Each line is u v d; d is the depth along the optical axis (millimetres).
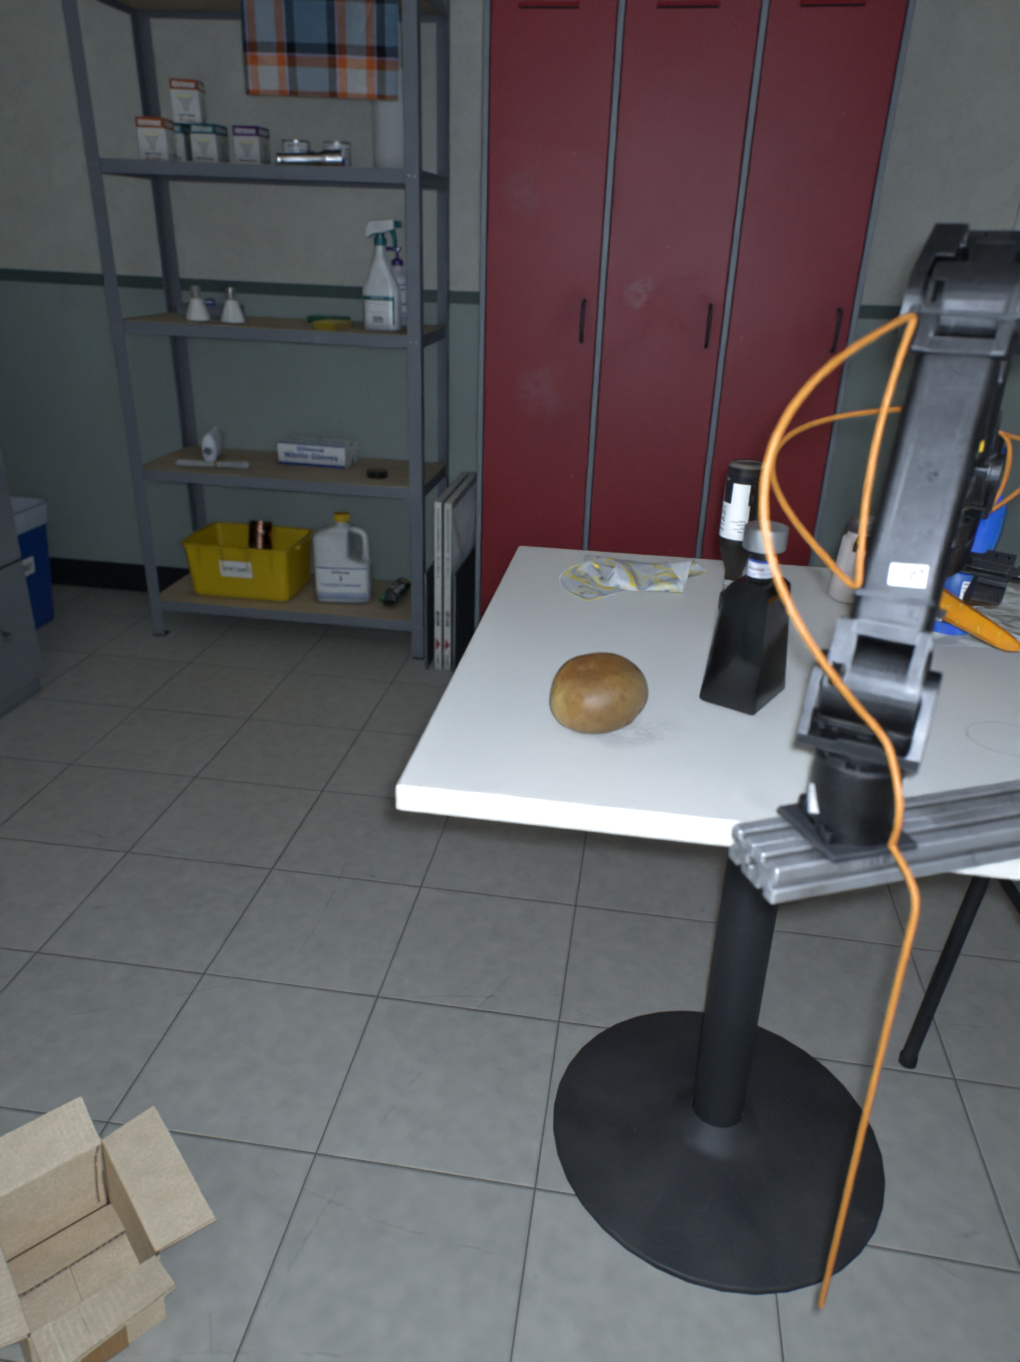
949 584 1132
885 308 2652
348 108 2657
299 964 1677
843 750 664
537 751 864
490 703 951
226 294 2627
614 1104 1406
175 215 2841
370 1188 1291
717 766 849
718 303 2296
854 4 2031
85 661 2815
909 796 753
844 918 1837
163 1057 1484
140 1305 1019
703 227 2237
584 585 1283
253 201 2791
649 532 2546
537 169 2241
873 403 2754
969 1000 1650
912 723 646
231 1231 1233
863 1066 1509
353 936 1747
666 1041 1521
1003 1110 1444
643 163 2203
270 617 2922
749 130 2147
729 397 2378
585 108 2178
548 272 2326
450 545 2674
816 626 1172
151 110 2730
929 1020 1466
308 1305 1152
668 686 1000
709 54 2103
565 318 2362
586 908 1839
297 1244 1219
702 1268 1197
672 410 2411
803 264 2236
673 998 1628
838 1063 1512
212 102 2705
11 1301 1032
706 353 2345
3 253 2965
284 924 1772
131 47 2682
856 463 2827
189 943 1719
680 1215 1254
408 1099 1423
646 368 2380
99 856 1948
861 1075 1492
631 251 2280
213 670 2784
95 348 3040
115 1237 1200
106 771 2252
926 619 645
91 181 2489
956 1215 1286
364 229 2775
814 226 2202
